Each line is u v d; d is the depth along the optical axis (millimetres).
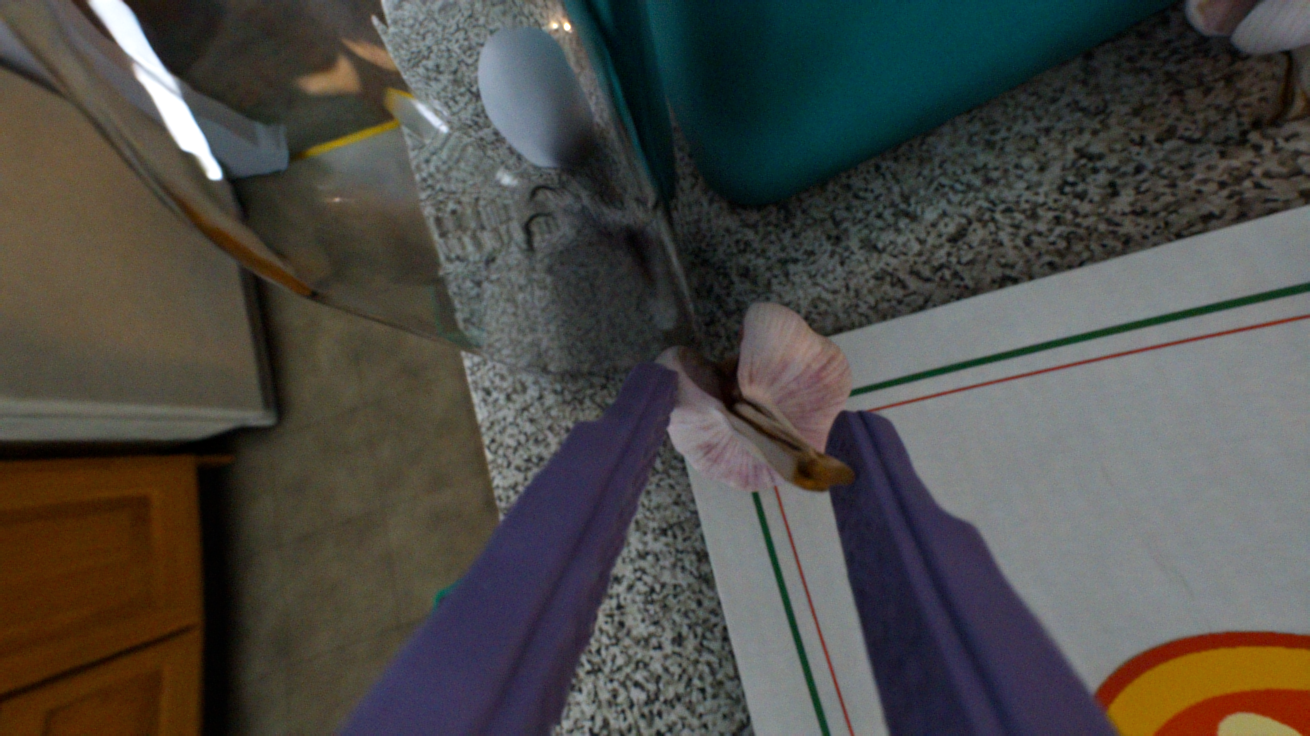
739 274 233
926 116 210
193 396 1141
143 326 1112
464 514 1217
